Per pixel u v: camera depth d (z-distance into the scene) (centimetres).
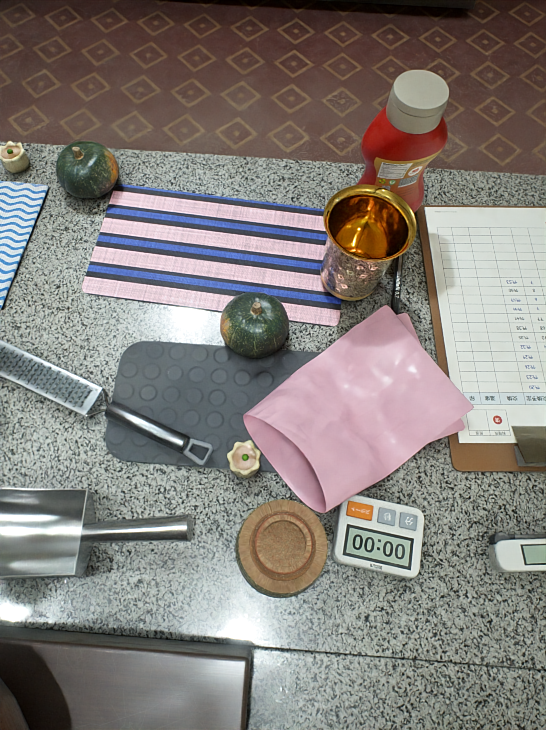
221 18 209.8
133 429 53.7
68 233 65.0
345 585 49.5
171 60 200.0
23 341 59.2
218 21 209.0
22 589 49.1
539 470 53.7
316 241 64.8
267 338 54.6
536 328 60.0
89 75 196.4
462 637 47.9
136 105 190.6
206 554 50.5
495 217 66.1
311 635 47.9
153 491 52.8
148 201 66.9
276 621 48.3
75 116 188.2
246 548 43.7
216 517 51.9
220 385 57.1
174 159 69.9
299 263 63.5
